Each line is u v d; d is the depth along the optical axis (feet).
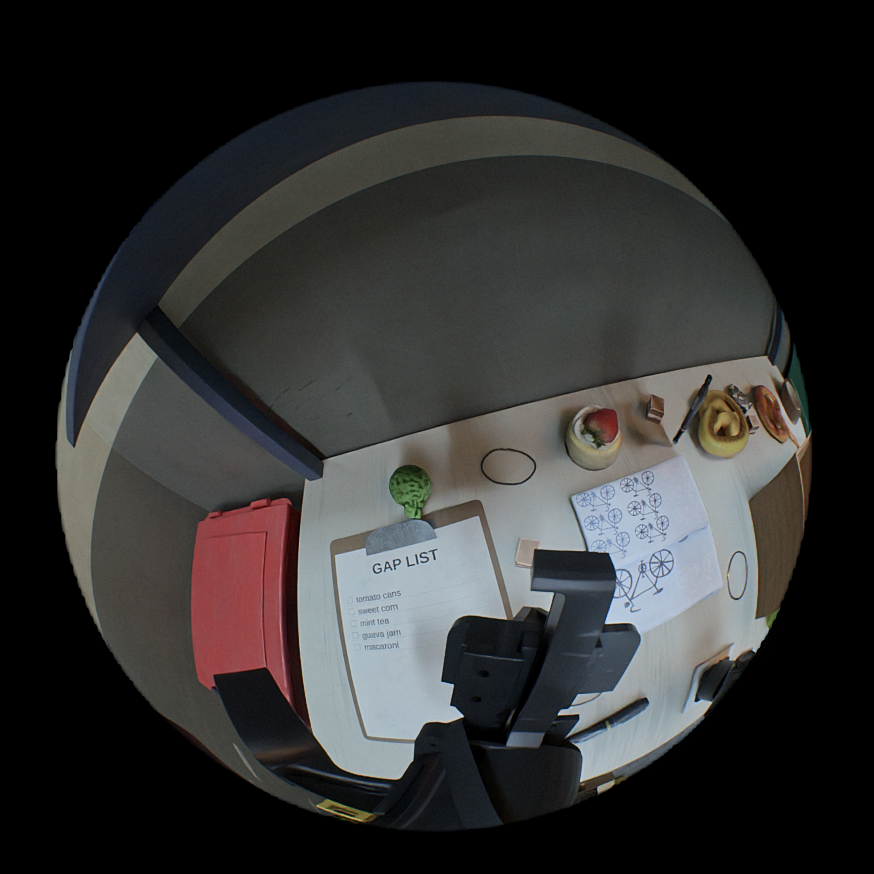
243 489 1.870
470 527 1.097
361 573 1.139
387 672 0.879
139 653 0.626
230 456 1.482
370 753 0.660
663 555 0.759
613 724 0.447
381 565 1.131
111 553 0.861
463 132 0.319
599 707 0.556
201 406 1.080
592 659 0.165
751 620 0.320
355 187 0.472
